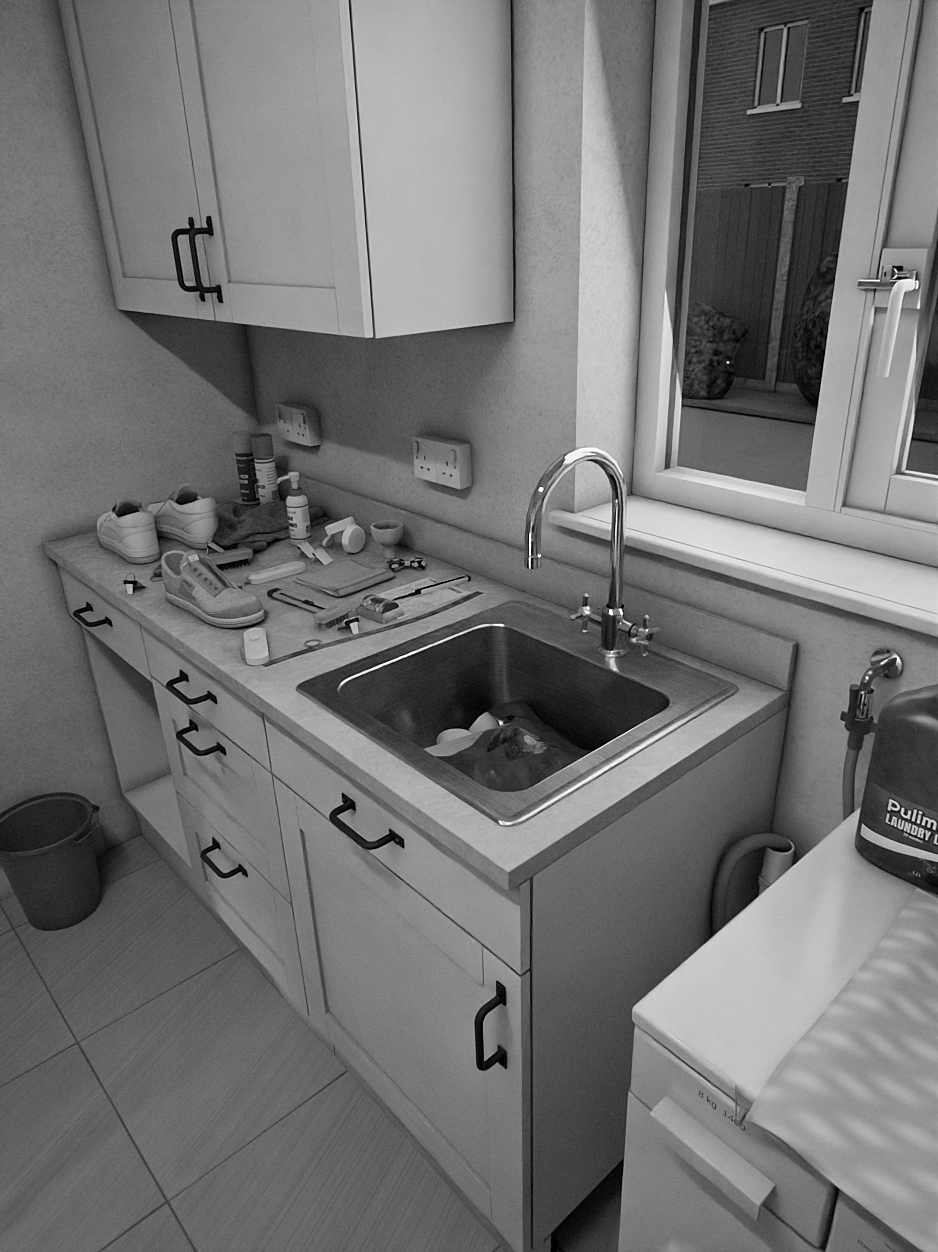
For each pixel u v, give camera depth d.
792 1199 0.764
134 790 2.391
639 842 1.147
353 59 1.193
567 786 1.102
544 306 1.468
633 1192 0.962
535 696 1.549
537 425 1.565
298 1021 1.880
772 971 0.891
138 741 2.364
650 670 1.384
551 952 1.080
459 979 1.190
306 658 1.463
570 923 1.090
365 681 1.413
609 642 1.421
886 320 1.168
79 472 2.073
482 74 1.331
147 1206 1.530
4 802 2.190
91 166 1.882
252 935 1.818
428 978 1.262
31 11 1.746
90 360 2.015
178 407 2.187
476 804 1.074
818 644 1.272
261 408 2.307
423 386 1.773
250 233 1.498
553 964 1.092
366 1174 1.571
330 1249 1.457
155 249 1.788
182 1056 1.808
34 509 2.031
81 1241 1.480
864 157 1.176
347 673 1.404
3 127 1.773
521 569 1.685
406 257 1.337
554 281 1.436
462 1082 1.283
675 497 1.581
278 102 1.327
